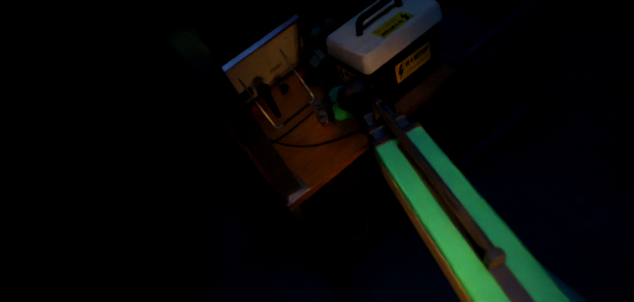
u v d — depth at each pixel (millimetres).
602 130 1677
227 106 747
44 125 3993
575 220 1464
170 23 595
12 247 2696
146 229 2315
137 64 4218
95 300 2073
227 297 1788
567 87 1903
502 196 1637
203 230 2138
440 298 1449
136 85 3838
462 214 418
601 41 2027
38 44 4453
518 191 1626
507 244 406
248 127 810
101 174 2929
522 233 1502
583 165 1601
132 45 4712
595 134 1676
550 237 1455
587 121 1734
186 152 2718
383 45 987
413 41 1052
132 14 5660
